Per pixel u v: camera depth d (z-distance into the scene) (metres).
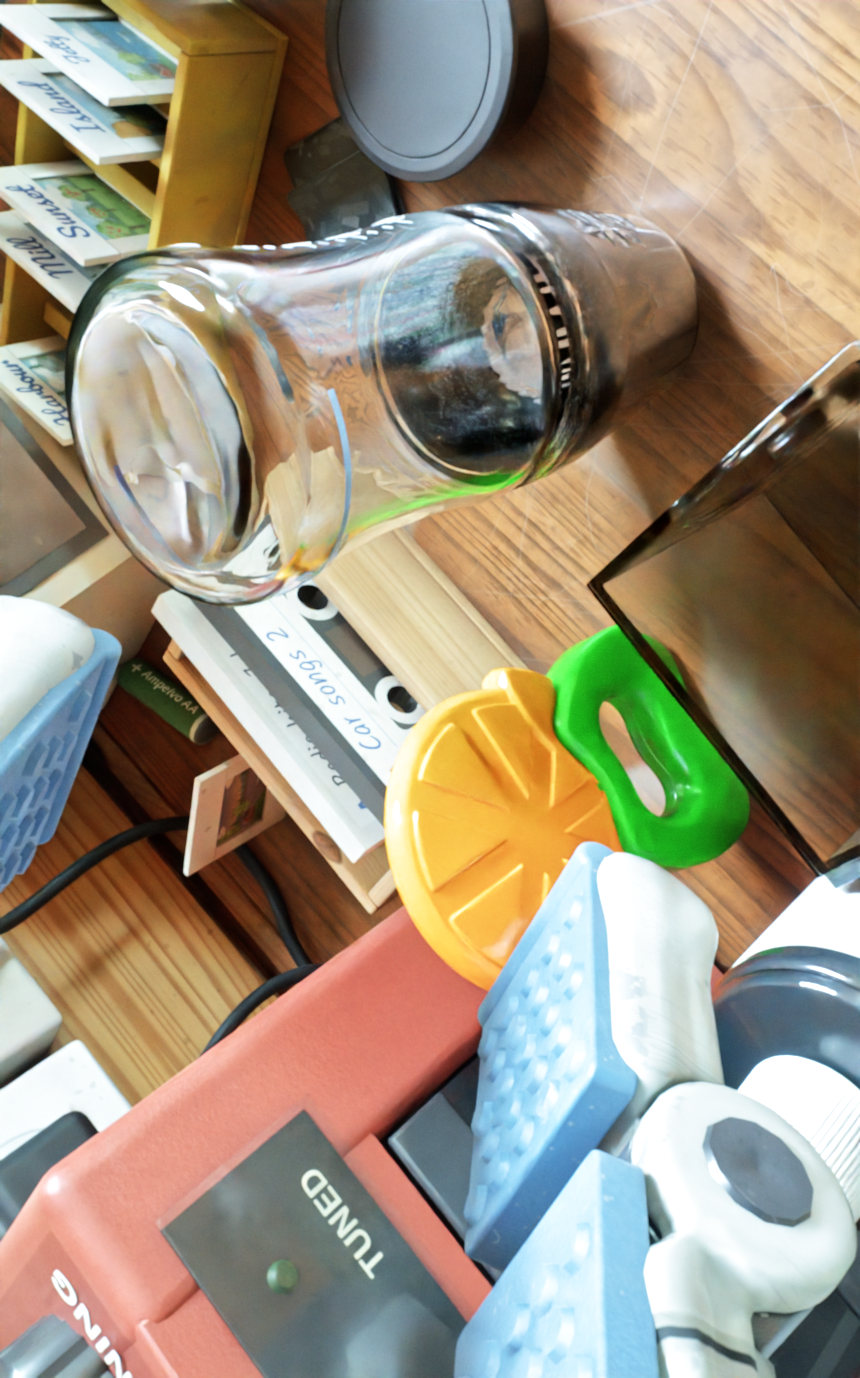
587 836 0.315
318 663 0.375
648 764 0.352
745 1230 0.081
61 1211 0.272
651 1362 0.072
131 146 0.365
